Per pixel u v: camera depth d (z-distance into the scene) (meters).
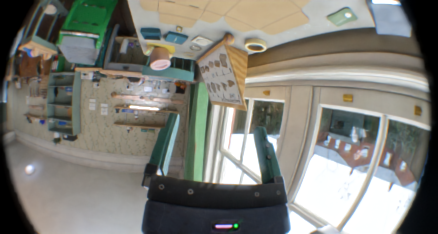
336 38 0.324
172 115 0.150
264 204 0.084
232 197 0.086
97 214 0.906
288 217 0.075
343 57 0.304
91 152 1.847
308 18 0.258
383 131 0.202
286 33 0.387
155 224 0.060
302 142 0.556
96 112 1.857
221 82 0.745
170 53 0.800
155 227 0.058
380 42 0.140
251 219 0.074
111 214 1.039
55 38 0.905
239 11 0.322
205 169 1.466
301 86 0.584
